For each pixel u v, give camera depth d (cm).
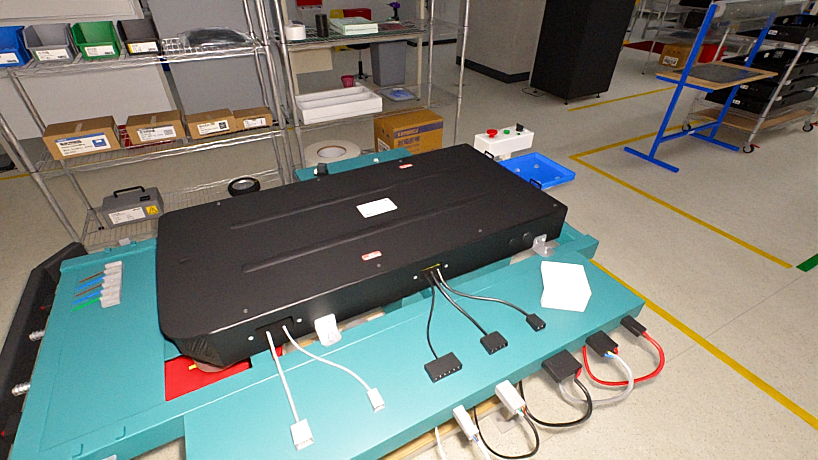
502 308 85.3
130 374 73.2
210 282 77.2
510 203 101.2
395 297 86.5
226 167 315.4
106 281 91.7
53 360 75.7
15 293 201.0
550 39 431.3
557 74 435.7
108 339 79.7
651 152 321.7
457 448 139.3
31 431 64.7
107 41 173.0
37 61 165.5
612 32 411.9
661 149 344.8
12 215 258.7
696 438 142.5
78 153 195.2
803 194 282.6
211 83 340.9
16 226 248.7
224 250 85.4
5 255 225.5
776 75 311.5
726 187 290.6
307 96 250.5
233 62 340.4
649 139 362.7
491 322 82.1
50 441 63.4
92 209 237.5
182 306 72.1
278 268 80.6
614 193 283.4
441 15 677.7
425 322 82.1
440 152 126.1
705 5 472.3
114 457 63.0
